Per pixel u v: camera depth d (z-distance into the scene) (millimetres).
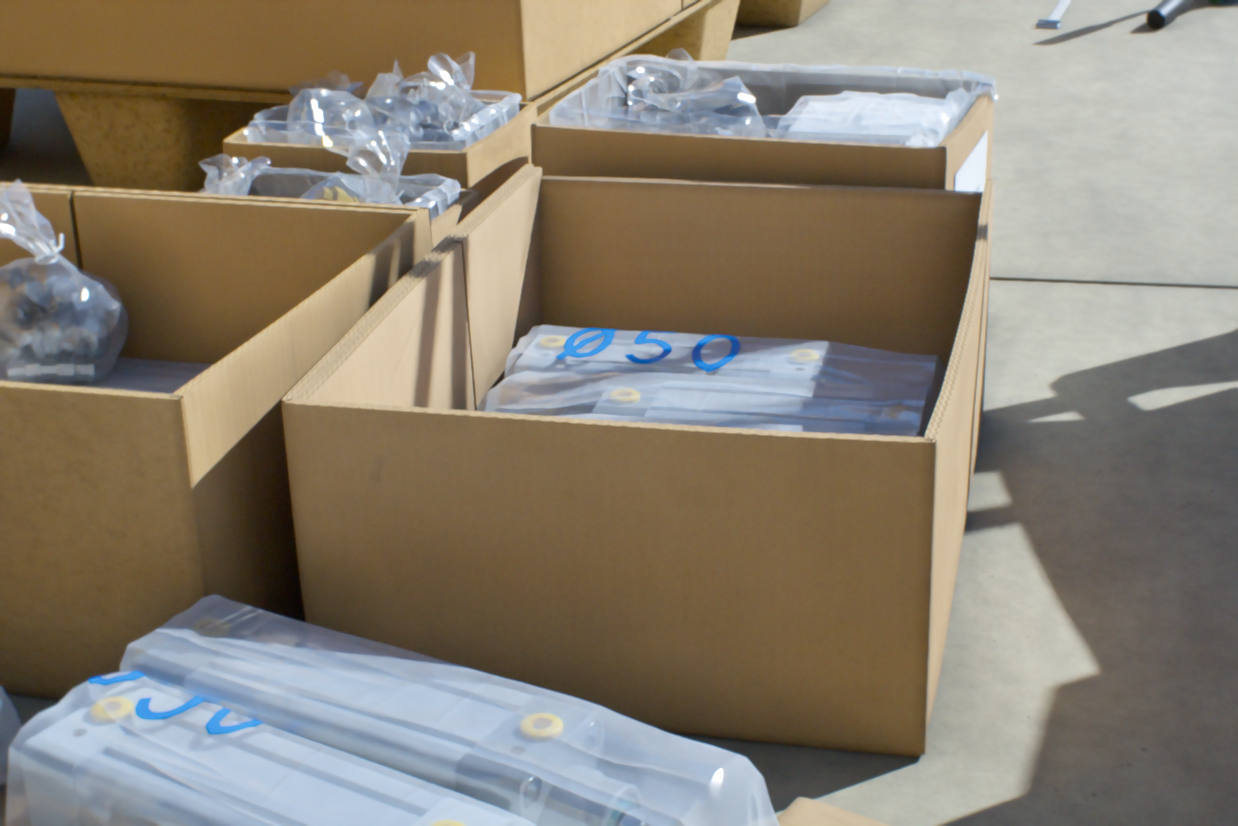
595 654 918
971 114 1311
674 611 899
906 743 898
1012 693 953
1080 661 980
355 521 921
